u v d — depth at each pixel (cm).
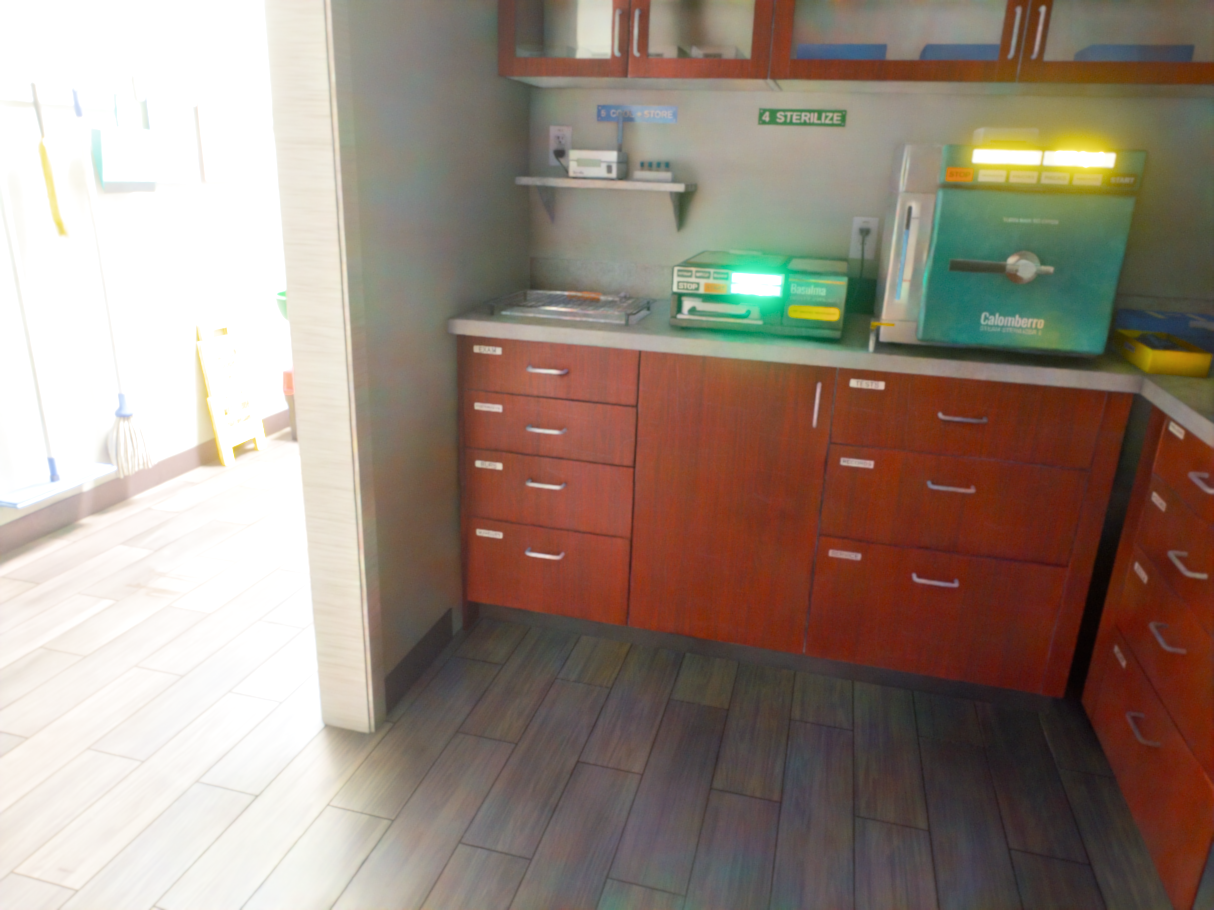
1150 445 183.3
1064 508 196.0
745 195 248.9
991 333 187.2
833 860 170.2
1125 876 169.0
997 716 218.1
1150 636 171.9
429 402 214.2
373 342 184.7
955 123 230.0
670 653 241.0
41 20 276.8
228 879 160.4
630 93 248.7
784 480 210.8
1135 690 176.2
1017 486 197.2
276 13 157.1
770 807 183.8
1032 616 205.2
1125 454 243.5
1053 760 202.5
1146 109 218.2
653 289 262.0
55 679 218.8
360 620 193.4
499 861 166.9
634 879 163.9
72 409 304.9
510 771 191.8
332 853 167.3
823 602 217.7
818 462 207.4
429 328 209.6
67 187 292.9
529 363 218.8
